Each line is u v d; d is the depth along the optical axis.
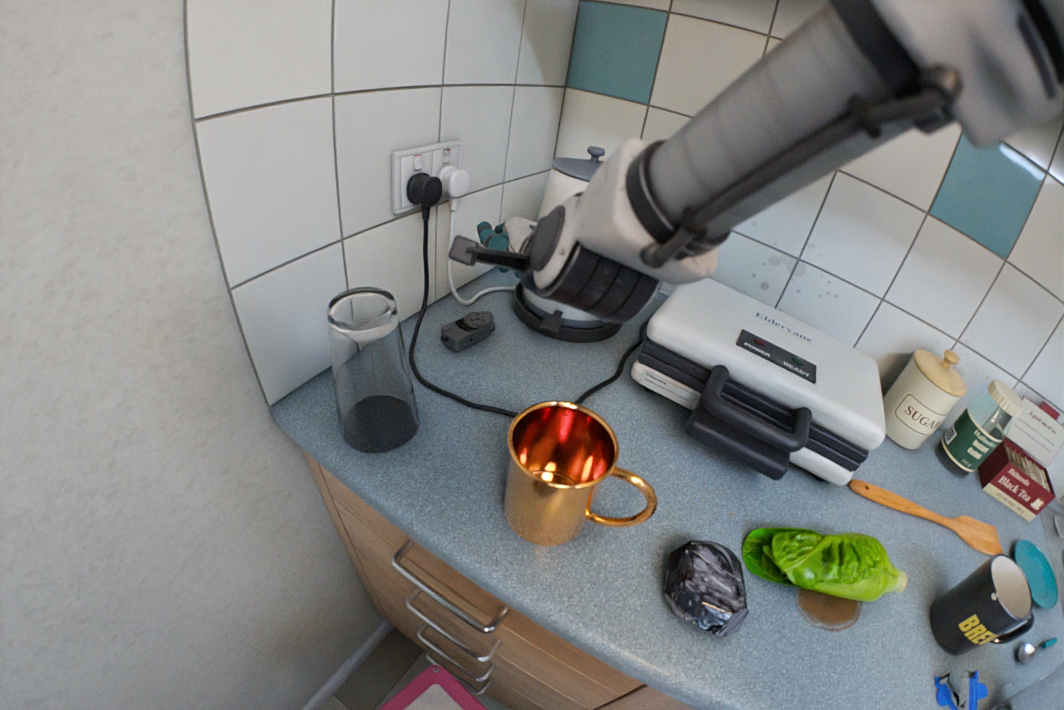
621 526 0.352
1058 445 0.414
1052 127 0.279
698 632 0.314
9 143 0.118
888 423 0.538
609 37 0.569
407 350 0.539
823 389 0.415
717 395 0.414
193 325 0.317
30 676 0.178
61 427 0.221
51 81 0.126
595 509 0.401
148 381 0.292
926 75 0.073
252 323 0.367
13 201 0.137
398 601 0.689
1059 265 0.353
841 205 0.528
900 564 0.373
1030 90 0.055
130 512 0.303
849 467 0.418
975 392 0.518
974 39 0.056
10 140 0.118
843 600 0.339
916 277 0.510
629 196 0.195
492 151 0.577
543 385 0.526
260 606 0.532
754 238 0.627
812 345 0.484
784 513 0.419
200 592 0.414
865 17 0.079
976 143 0.085
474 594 0.434
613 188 0.201
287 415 0.427
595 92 0.634
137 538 0.315
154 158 0.225
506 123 0.571
